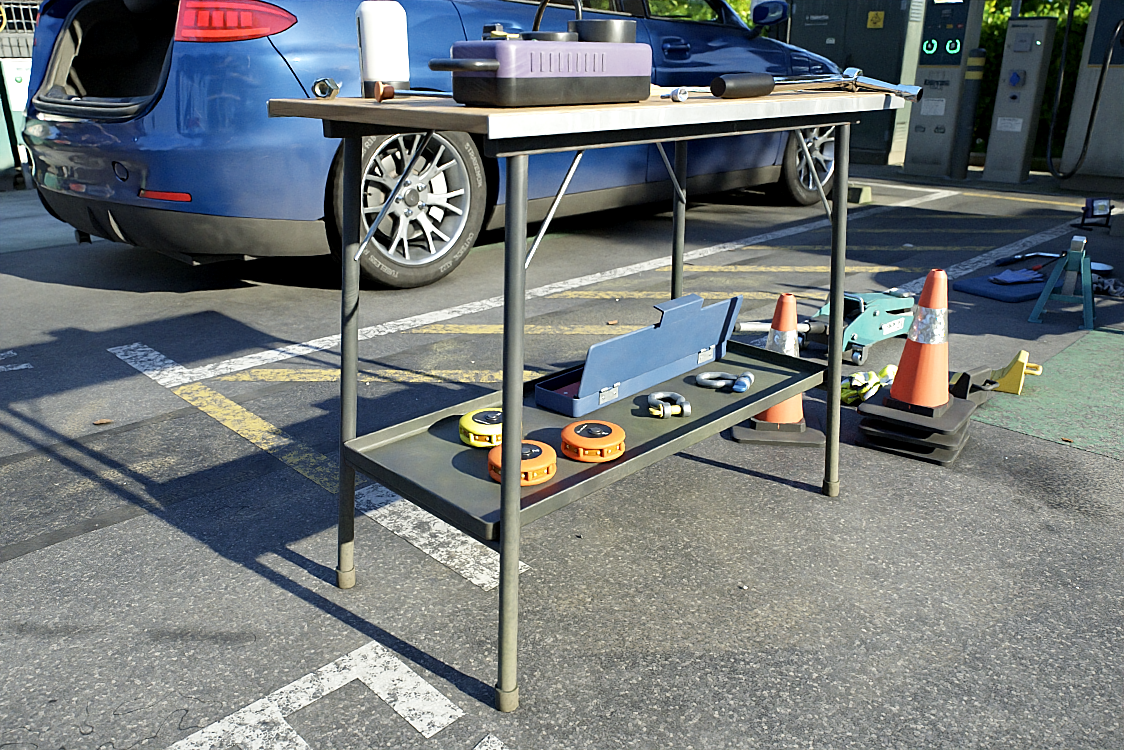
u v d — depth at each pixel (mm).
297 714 1139
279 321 2850
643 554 1510
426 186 3230
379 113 988
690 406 1465
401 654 1254
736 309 1718
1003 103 6082
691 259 3761
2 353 2528
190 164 2695
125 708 1148
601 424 1359
